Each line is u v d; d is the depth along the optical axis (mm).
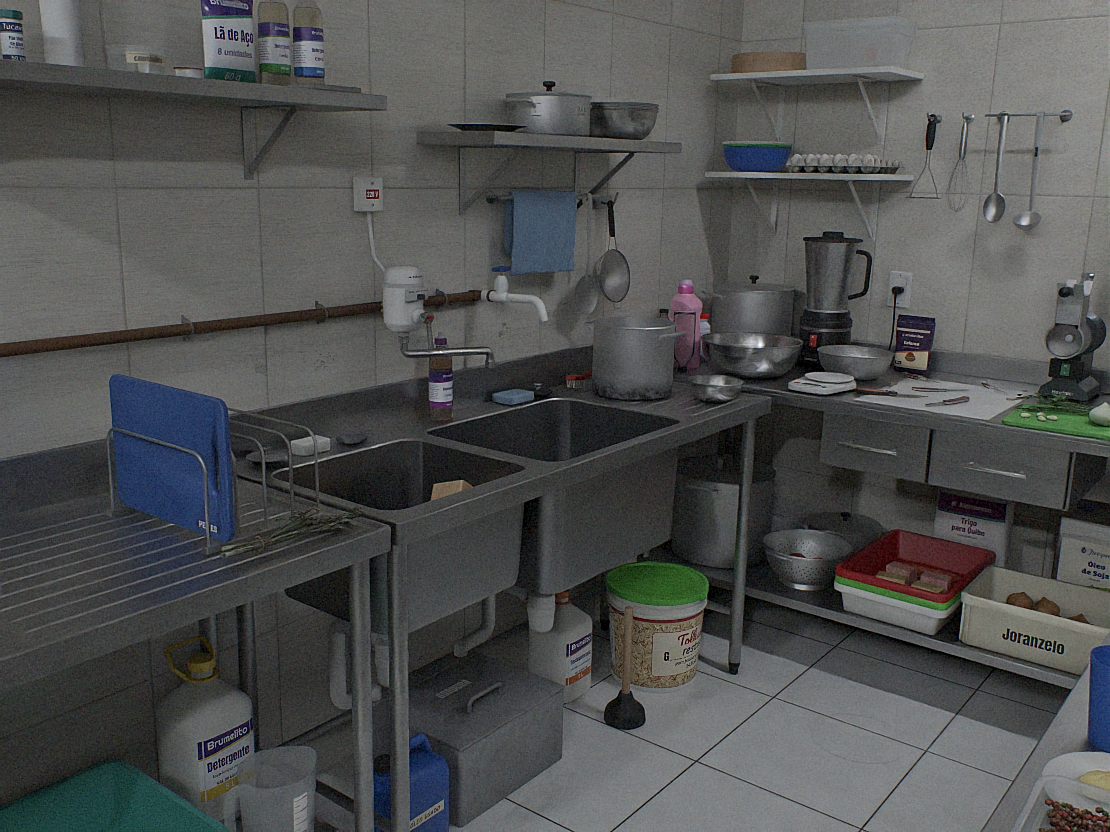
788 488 3957
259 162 2201
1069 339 3005
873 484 3744
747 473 3086
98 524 1900
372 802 2010
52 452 1974
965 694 3151
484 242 2858
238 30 2011
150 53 1833
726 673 3248
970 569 3357
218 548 1770
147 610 1520
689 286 3447
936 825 2513
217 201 2188
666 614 3037
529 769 2643
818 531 3510
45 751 2079
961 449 2847
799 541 3528
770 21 3695
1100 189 3147
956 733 2929
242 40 2022
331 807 2533
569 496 2400
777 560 3325
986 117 3309
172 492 1851
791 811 2553
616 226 3338
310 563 1749
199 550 1782
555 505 2381
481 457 2404
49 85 1719
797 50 3652
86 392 2028
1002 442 2777
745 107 3807
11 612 1527
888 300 3591
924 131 3433
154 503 1895
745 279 3922
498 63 2792
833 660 3351
